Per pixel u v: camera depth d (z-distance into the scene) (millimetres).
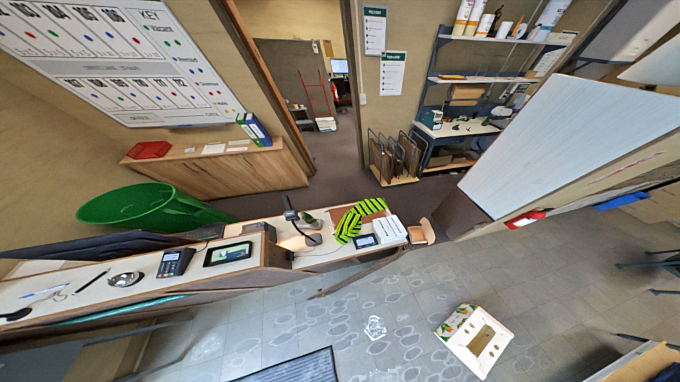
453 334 1132
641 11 1472
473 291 1552
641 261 1854
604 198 1916
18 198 940
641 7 1466
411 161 2316
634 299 1574
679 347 1094
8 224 885
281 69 2742
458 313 1352
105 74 1130
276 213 2061
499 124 2043
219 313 1342
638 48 1656
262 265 654
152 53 1102
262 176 1978
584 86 620
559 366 1225
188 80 1264
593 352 1290
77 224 1107
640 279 1711
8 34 912
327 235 1071
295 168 2001
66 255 627
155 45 1075
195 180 1777
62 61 1037
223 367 1138
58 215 1048
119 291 571
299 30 3439
